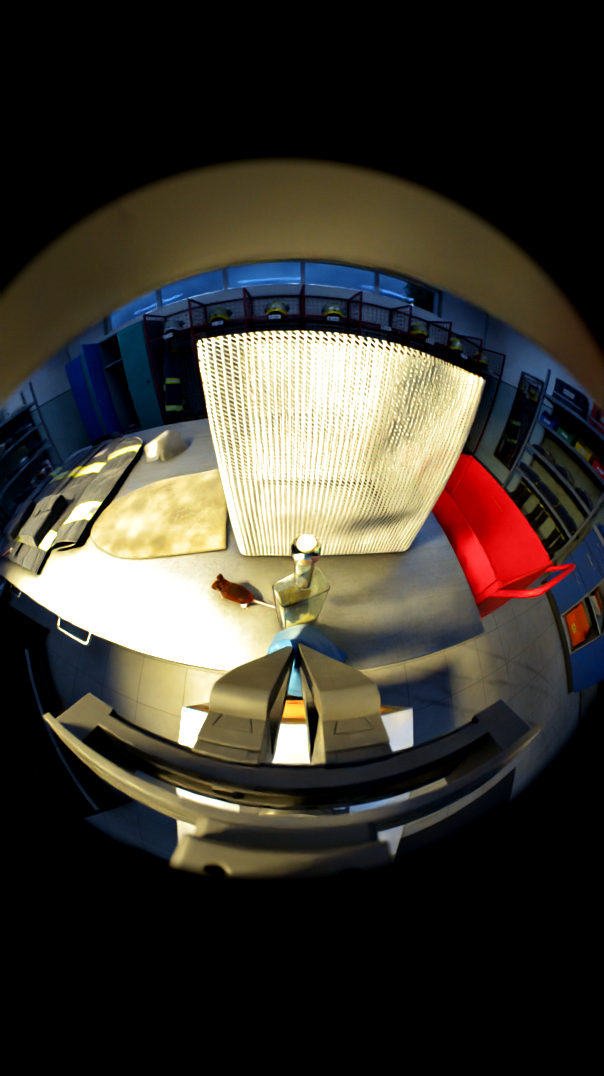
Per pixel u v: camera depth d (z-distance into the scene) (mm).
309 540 144
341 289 1411
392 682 781
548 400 656
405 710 248
